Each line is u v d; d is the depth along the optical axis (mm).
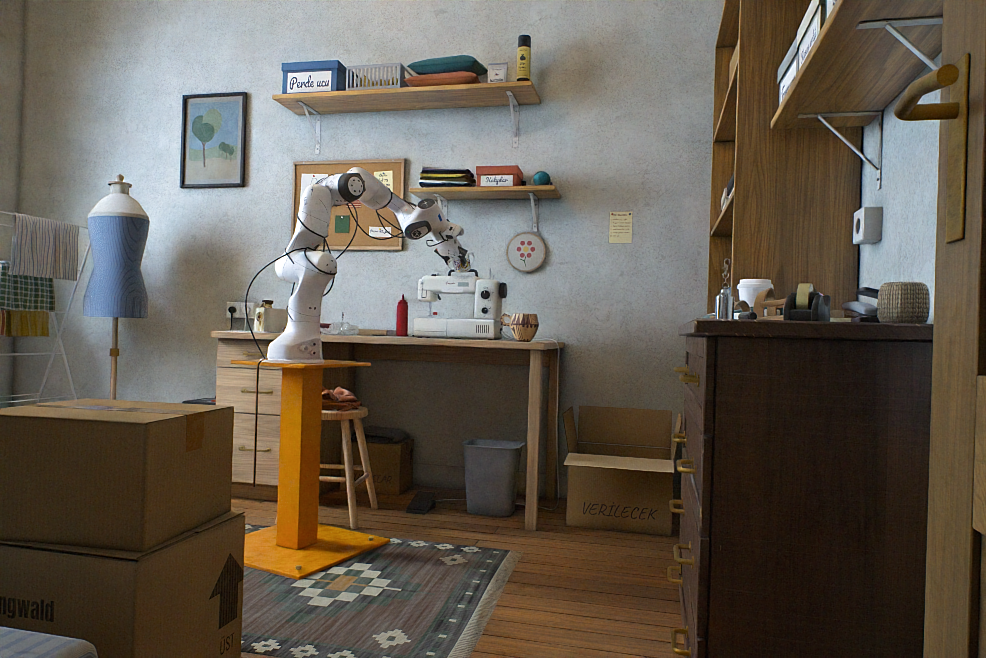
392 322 3514
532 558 2404
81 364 3948
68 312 3894
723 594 1169
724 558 1169
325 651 1658
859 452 1123
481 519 2883
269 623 1804
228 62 3747
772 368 1154
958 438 664
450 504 3117
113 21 3920
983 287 629
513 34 3382
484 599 2019
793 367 1147
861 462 1122
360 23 3570
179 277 3804
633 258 3239
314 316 2400
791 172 1888
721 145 2773
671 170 3203
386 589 2065
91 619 994
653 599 2065
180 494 1083
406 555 2382
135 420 1015
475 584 2129
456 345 2800
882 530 1114
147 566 998
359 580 2132
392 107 3466
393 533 2646
